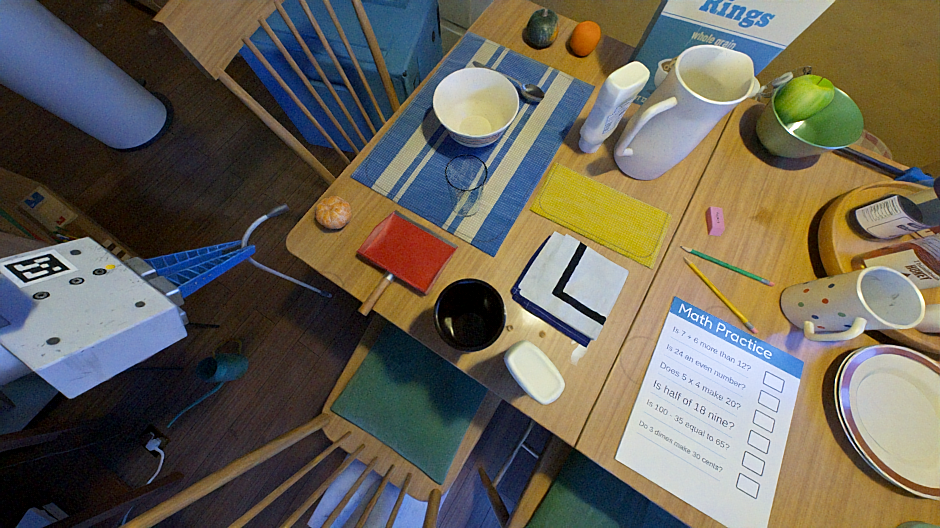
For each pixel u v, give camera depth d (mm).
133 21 1683
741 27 420
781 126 480
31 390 902
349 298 1227
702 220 508
